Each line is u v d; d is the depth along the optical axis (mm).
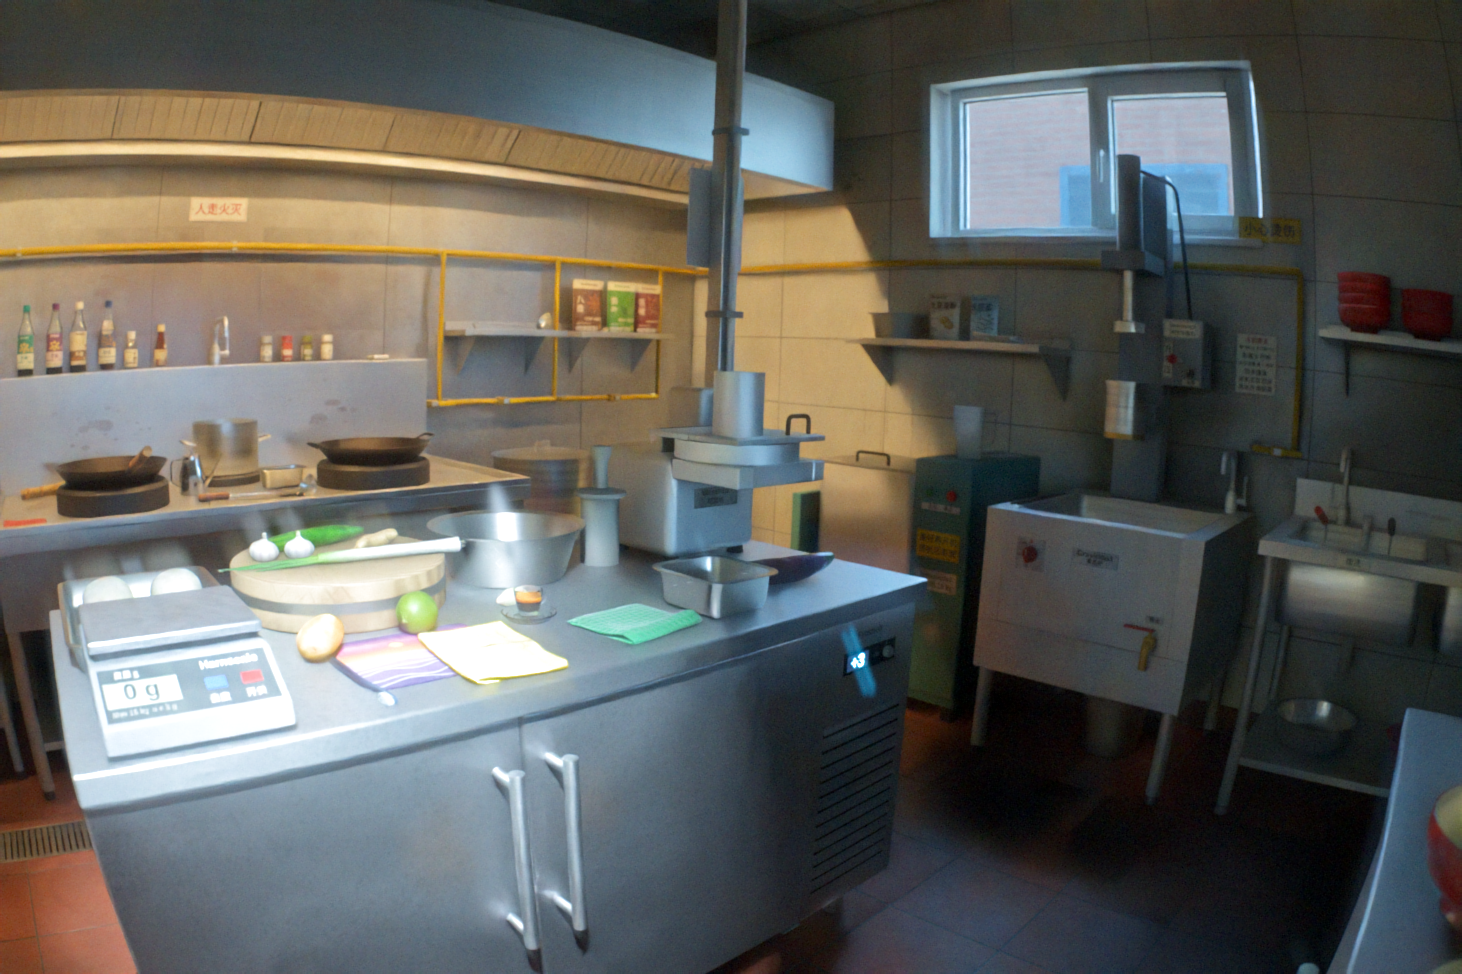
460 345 3604
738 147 2038
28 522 1826
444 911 1053
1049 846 2135
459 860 1066
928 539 2972
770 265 4075
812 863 1638
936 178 3521
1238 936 1608
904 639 1748
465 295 3613
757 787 1479
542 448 3618
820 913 1871
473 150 3234
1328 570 2022
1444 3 1846
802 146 3488
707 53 4260
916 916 1851
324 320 3172
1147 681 2304
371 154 2989
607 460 1756
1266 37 2396
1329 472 2476
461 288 3594
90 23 1535
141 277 2591
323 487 2689
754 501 4347
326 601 1216
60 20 1464
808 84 3880
